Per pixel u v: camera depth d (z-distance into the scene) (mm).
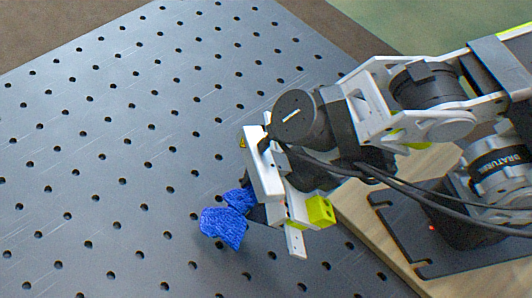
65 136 902
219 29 1077
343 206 806
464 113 531
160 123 921
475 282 734
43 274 753
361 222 789
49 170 860
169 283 747
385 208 793
